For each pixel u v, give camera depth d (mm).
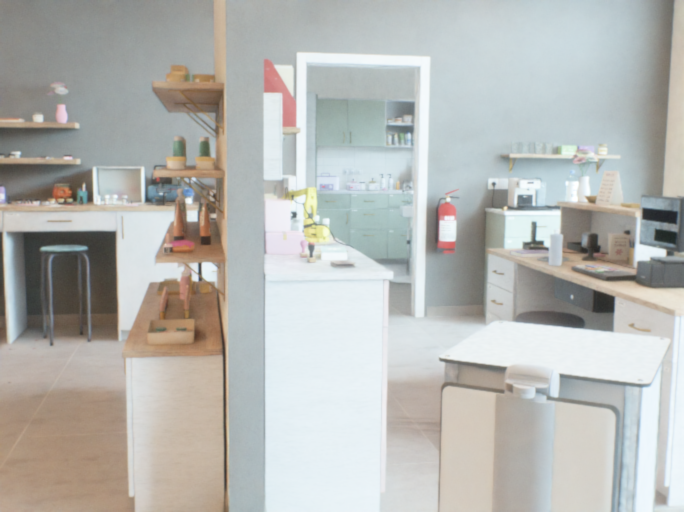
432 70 6430
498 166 6624
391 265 9842
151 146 6127
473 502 1641
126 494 3113
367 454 2927
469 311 6726
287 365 2834
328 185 9742
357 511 2948
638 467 1640
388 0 6300
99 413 4085
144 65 6045
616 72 6700
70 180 6056
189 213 5648
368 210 9749
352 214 9721
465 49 6455
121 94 6043
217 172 2796
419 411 4172
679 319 2969
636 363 1701
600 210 4410
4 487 3166
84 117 6017
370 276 2834
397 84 10144
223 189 2885
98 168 6011
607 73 6688
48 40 5907
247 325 2678
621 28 6660
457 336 5945
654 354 1781
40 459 3461
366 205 9737
